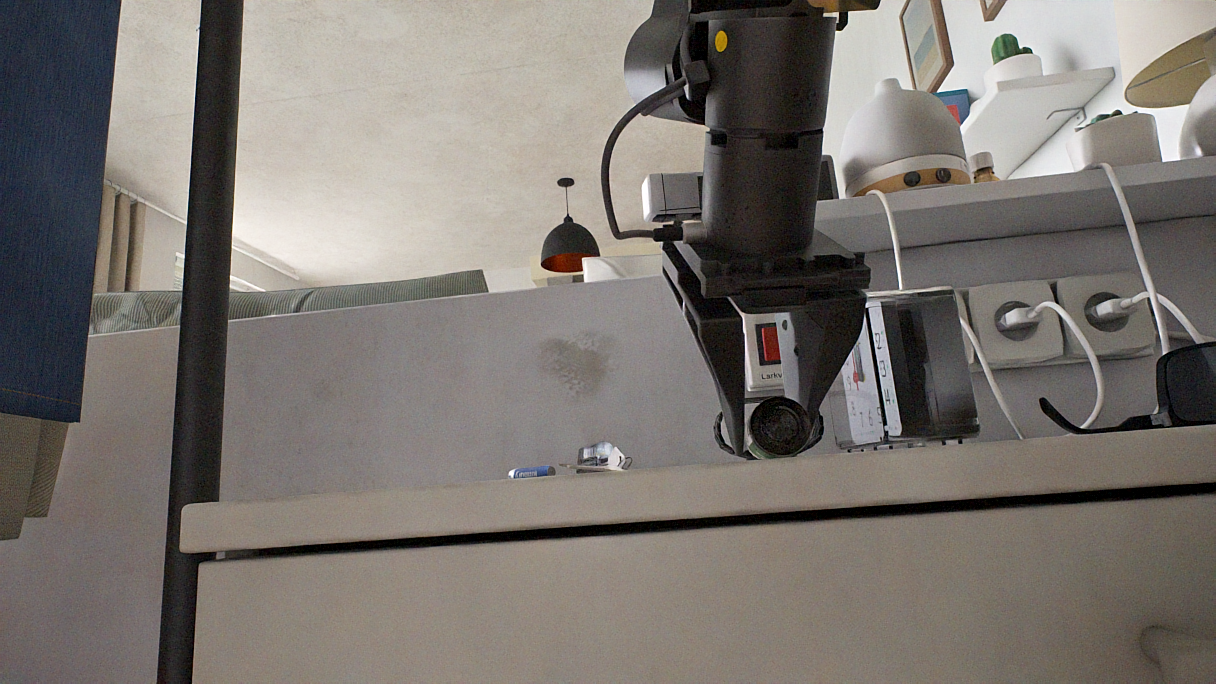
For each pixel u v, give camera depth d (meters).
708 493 0.276
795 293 0.306
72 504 0.769
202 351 0.385
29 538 0.766
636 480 0.280
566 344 0.737
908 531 0.269
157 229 3.749
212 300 0.394
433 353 0.754
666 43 0.337
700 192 0.401
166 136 3.050
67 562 0.755
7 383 0.449
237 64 0.436
